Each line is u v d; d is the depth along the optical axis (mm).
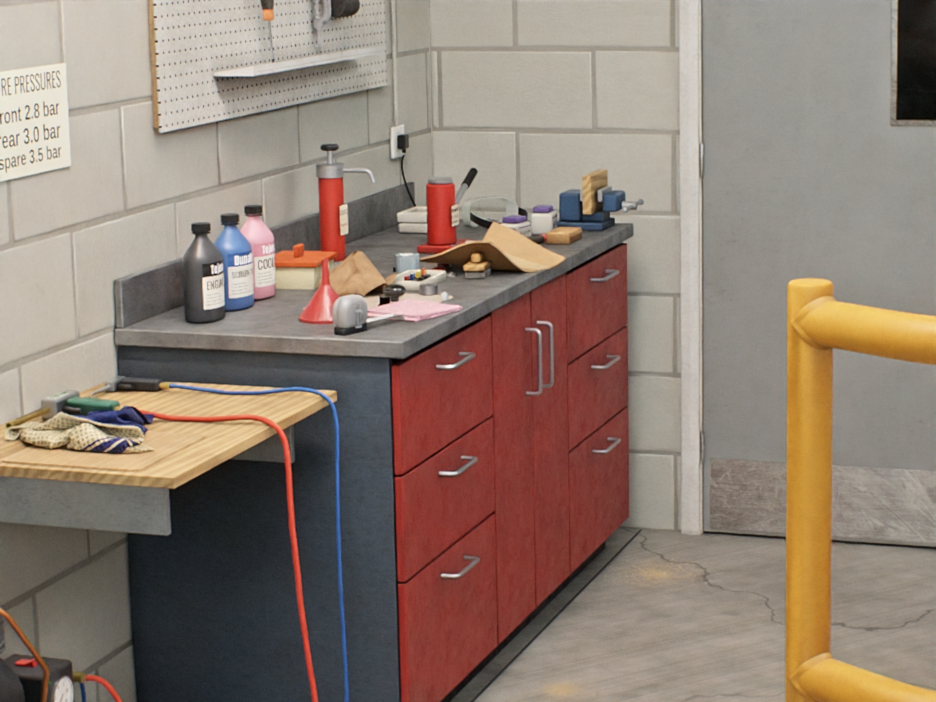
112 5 4456
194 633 4591
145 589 4611
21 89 4128
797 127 5897
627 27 6000
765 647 5220
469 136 6207
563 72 6082
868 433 5985
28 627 4245
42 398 4260
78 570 4422
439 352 4544
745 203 5982
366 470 4391
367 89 5776
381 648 4453
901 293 5886
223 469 4497
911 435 5947
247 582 4527
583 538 5616
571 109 6094
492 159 6196
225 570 4539
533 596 5231
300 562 4478
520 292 4990
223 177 4977
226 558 4533
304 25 5307
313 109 5441
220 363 4455
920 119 5780
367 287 4798
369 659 4467
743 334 6051
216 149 4939
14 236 4137
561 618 5474
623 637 5318
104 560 4523
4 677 3578
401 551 4402
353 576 4444
